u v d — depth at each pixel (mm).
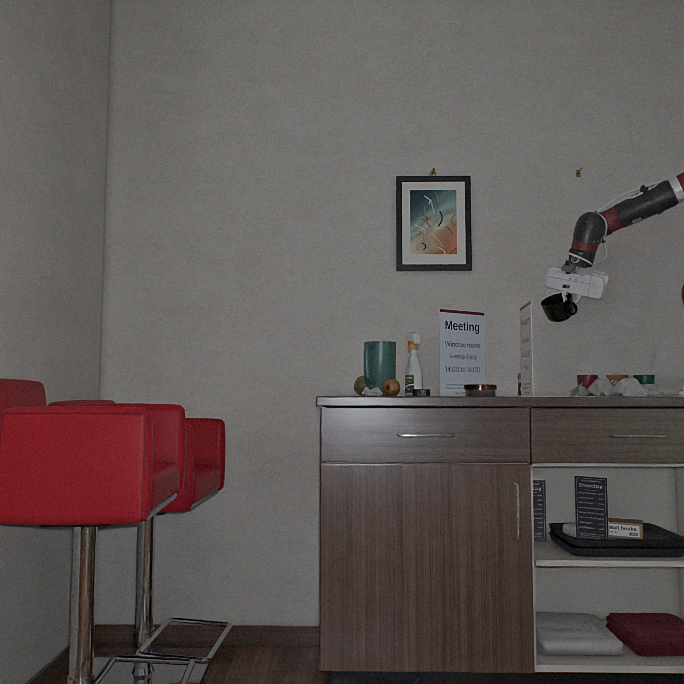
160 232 2581
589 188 2559
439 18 2626
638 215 2300
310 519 2482
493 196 2565
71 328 2282
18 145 1924
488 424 2041
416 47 2618
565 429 2035
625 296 2524
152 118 2618
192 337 2546
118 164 2606
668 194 2239
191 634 2449
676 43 2598
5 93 1853
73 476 1506
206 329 2547
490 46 2612
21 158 1941
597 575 2422
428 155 2583
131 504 1511
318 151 2593
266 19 2640
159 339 2548
